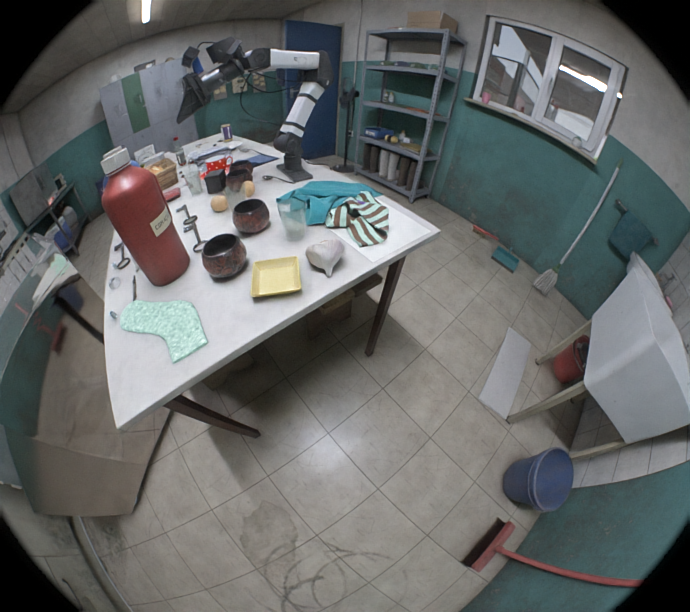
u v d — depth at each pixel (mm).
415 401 1008
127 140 1602
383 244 478
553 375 1087
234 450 816
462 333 1247
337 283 404
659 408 218
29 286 184
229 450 812
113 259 428
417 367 1112
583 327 780
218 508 646
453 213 2109
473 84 1148
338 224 490
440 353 1164
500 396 1010
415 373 1093
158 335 311
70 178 1340
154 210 279
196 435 825
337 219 490
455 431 920
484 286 1497
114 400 235
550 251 1487
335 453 855
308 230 495
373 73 1677
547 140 1003
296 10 1351
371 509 715
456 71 1137
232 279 397
